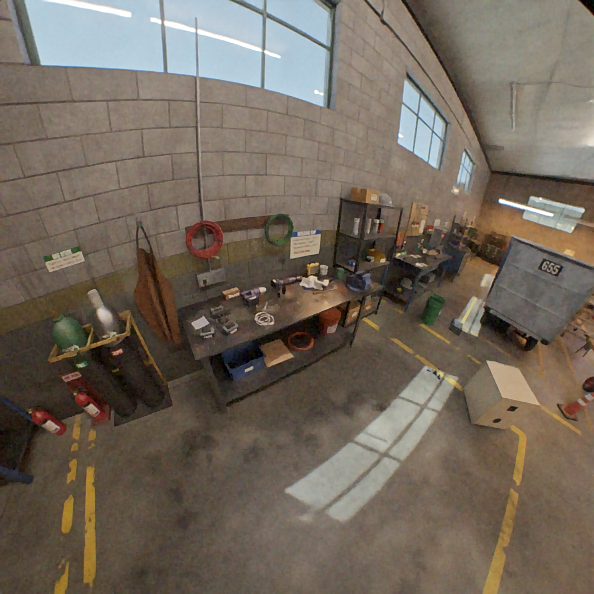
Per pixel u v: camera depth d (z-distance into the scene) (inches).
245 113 46.07
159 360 72.47
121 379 64.56
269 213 70.77
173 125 38.03
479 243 284.55
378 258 108.01
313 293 78.54
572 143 88.91
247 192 61.91
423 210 136.73
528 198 215.16
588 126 64.20
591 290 52.66
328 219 88.02
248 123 48.47
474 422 59.81
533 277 78.38
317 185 75.32
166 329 64.08
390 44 49.88
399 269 157.73
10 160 19.98
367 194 76.66
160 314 60.69
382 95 64.36
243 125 48.12
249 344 85.48
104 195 37.24
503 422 53.56
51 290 37.44
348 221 95.84
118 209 41.42
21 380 37.82
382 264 106.59
